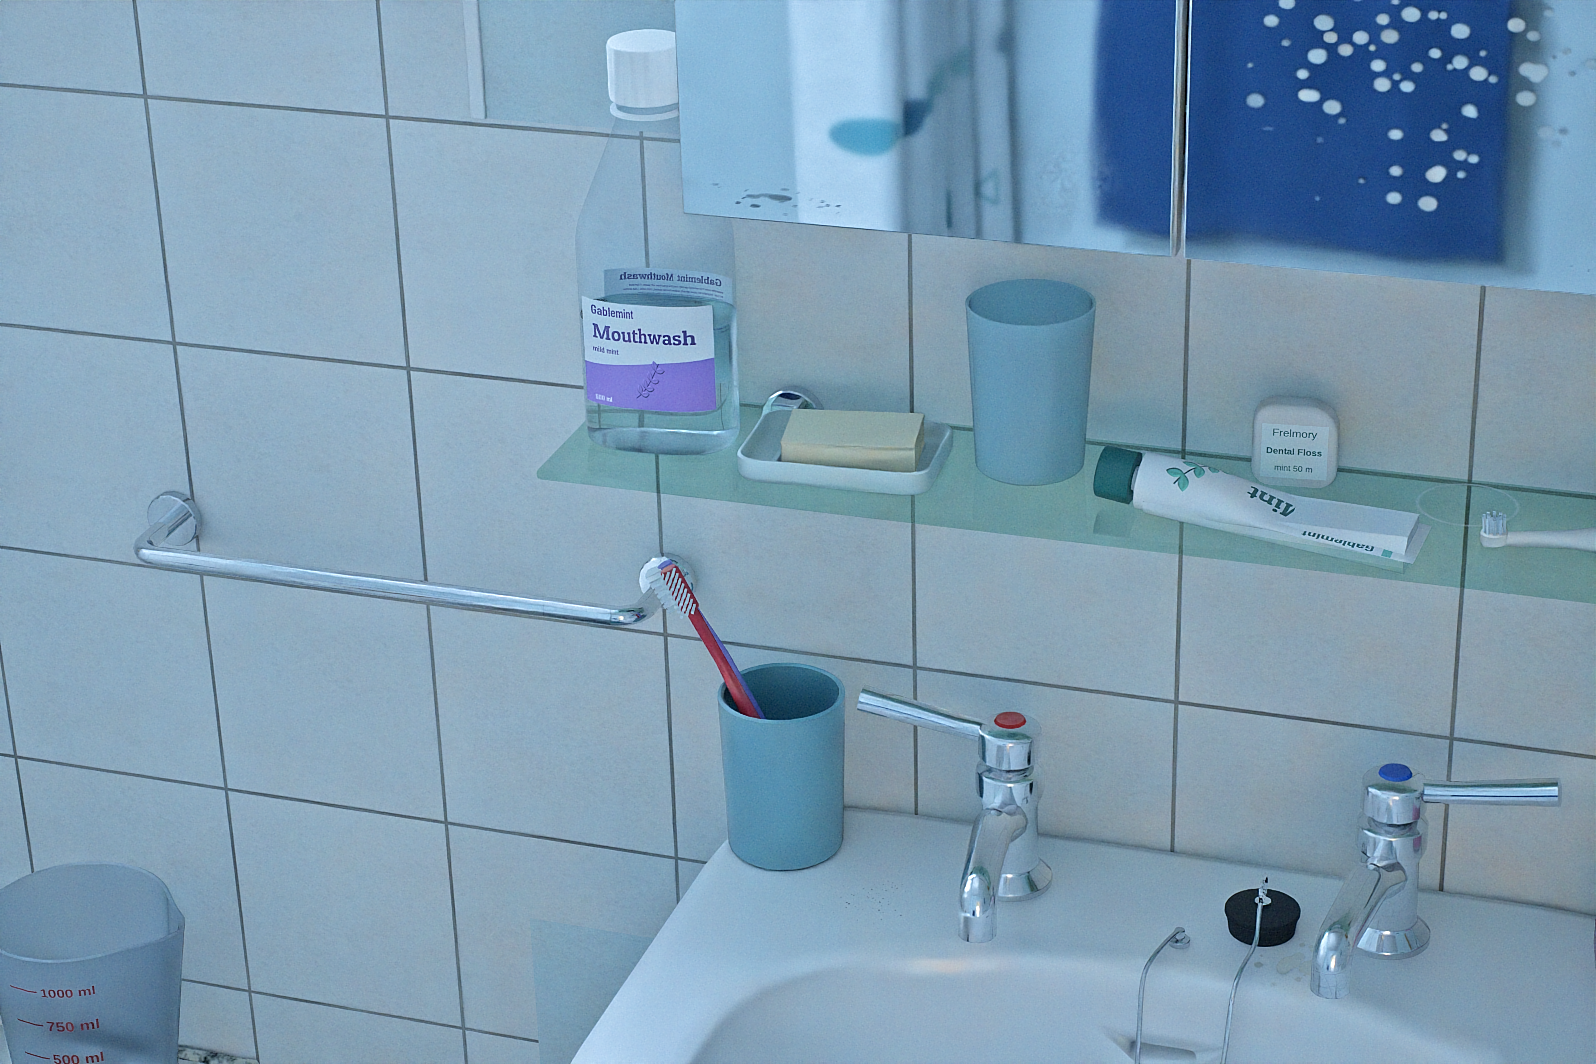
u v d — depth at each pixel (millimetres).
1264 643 1773
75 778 2089
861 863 1836
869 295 1761
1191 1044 1734
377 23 1788
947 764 1871
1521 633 1721
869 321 1768
